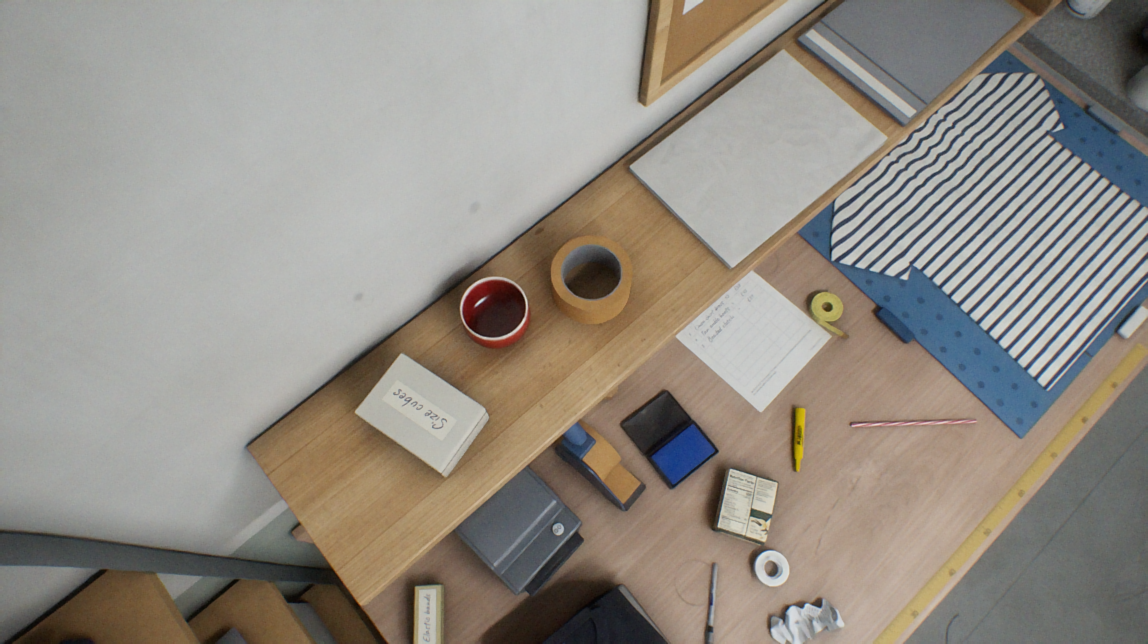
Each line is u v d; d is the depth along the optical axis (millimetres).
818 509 1279
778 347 1383
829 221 1471
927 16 1067
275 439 858
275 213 599
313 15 480
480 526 1135
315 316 759
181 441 756
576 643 1114
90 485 696
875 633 1208
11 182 416
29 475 620
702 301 920
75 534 741
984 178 1502
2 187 415
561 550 1155
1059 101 1577
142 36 407
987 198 1485
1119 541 2120
